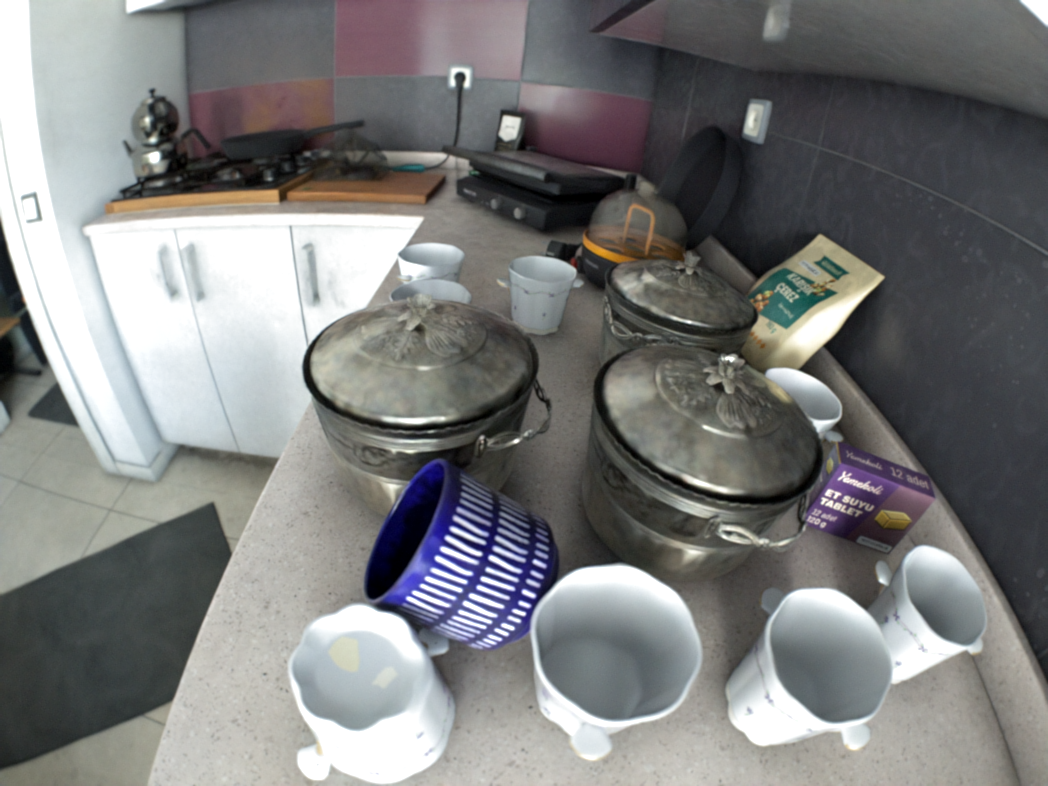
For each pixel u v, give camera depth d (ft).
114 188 3.267
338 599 0.895
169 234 3.137
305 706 0.509
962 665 0.755
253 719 0.653
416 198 3.342
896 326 1.333
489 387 0.921
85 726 2.159
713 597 0.977
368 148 4.563
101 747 2.094
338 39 3.834
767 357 1.627
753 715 0.659
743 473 0.780
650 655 0.762
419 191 3.435
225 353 3.844
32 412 4.815
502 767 0.661
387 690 0.568
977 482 0.936
